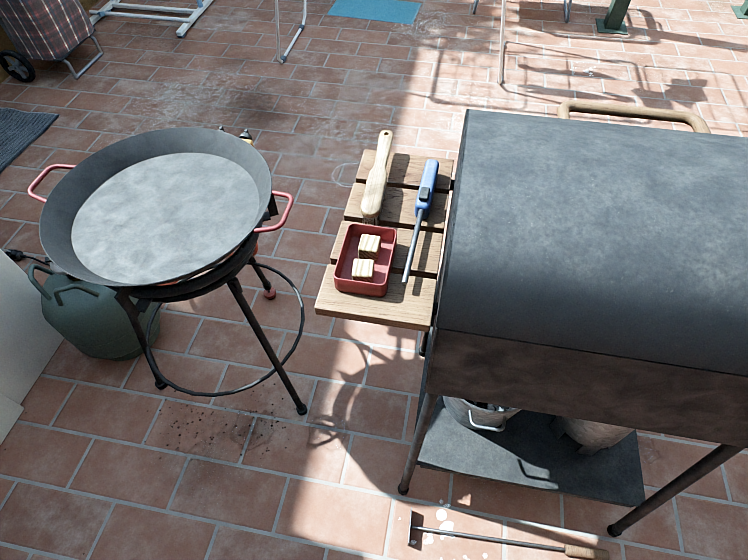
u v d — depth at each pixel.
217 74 2.374
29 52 2.234
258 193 0.937
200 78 2.353
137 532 1.150
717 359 0.525
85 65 2.434
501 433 1.084
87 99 2.251
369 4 2.815
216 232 0.876
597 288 0.506
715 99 2.213
